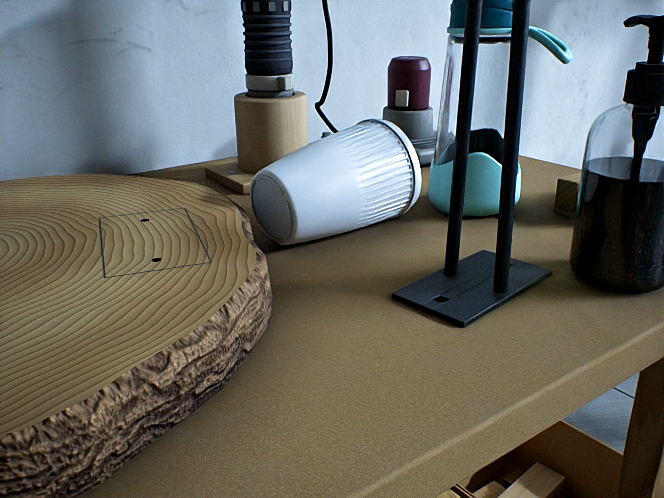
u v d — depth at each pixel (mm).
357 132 540
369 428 312
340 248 527
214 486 276
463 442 307
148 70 744
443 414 321
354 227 541
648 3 1301
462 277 463
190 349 309
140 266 393
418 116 795
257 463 289
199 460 292
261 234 560
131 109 746
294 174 496
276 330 402
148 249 418
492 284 451
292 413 323
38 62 673
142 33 727
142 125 759
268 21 649
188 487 276
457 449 306
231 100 817
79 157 727
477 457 319
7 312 338
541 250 519
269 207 514
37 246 425
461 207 446
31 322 328
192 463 290
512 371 356
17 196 530
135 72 735
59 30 676
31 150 695
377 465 287
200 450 298
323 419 318
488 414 321
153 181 567
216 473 284
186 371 307
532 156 1226
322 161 508
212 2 764
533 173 732
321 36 868
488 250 520
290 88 669
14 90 668
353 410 325
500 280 435
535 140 1216
